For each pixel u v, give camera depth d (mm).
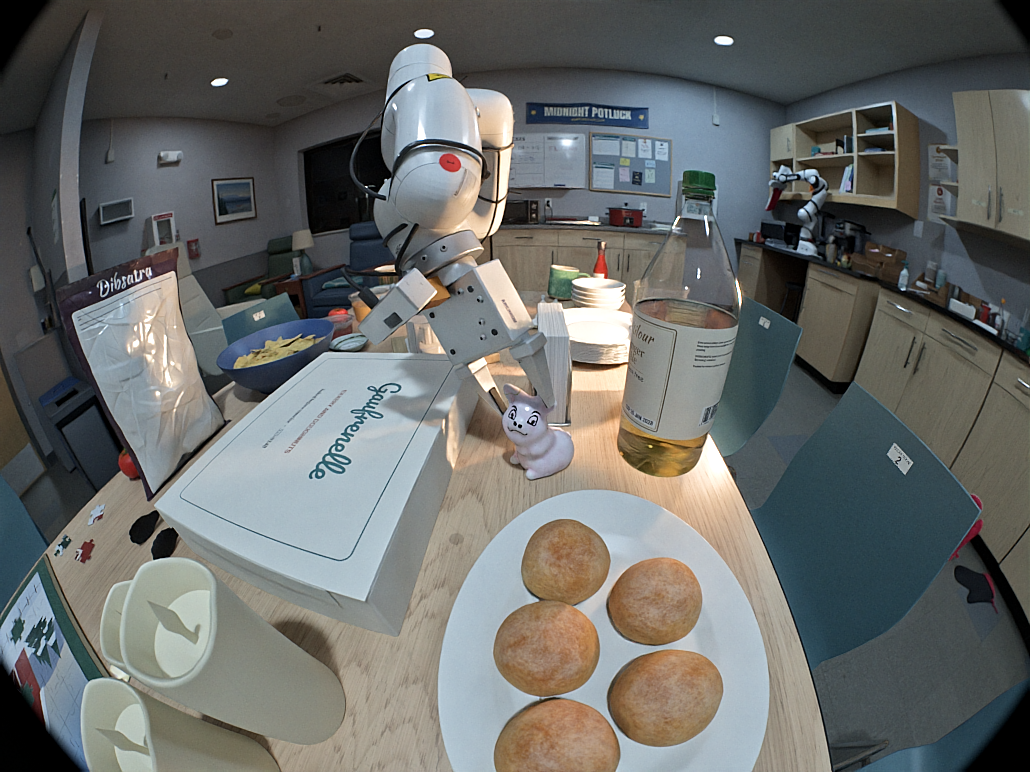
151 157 1460
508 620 179
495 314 274
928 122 705
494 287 275
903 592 174
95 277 168
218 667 59
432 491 293
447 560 259
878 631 178
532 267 3159
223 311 1671
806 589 353
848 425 391
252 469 245
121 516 199
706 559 227
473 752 106
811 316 2009
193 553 205
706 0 1104
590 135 2930
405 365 450
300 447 282
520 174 3199
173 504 182
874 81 1021
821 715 82
